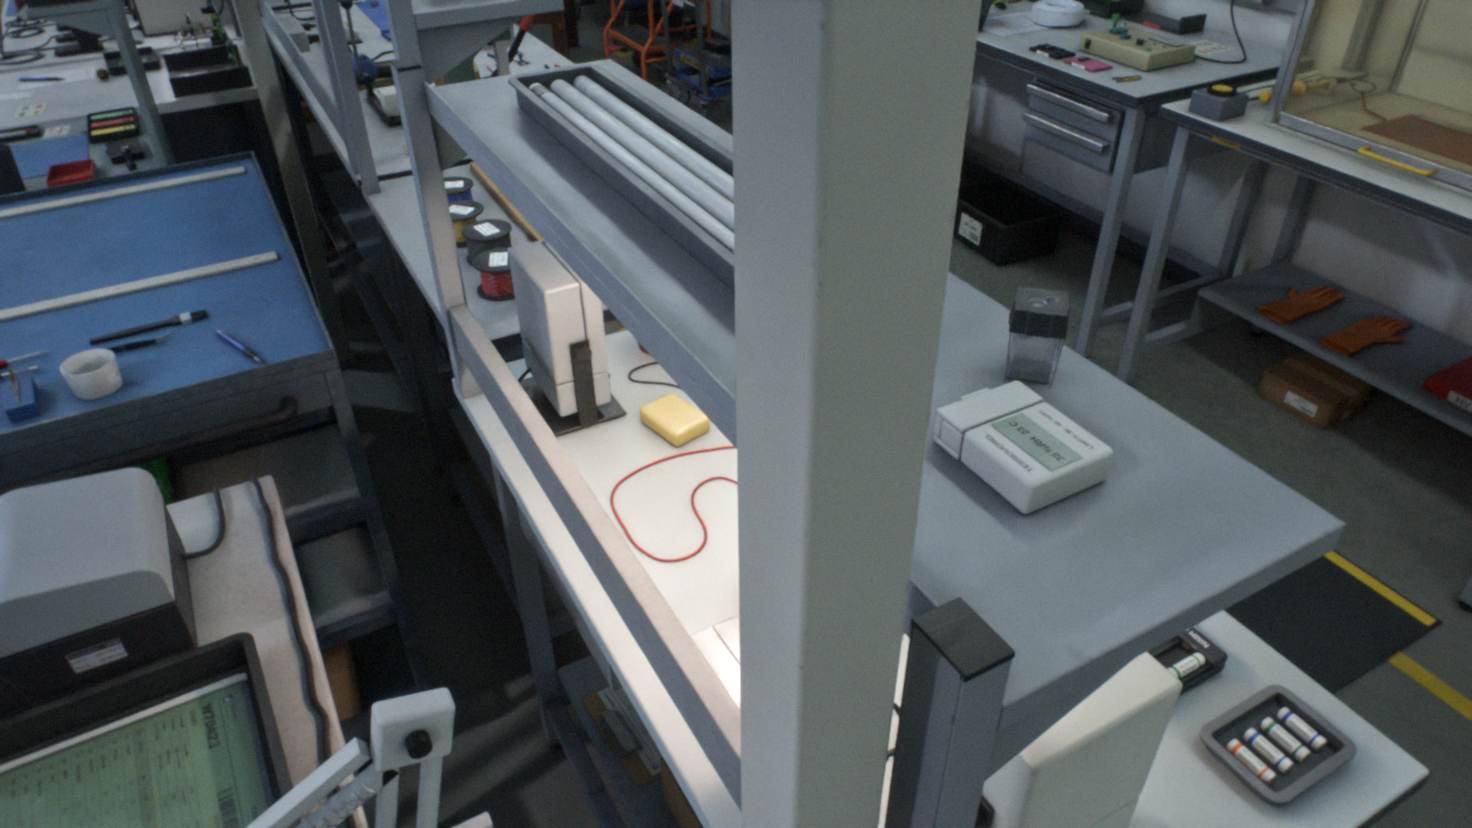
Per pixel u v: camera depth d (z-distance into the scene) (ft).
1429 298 9.565
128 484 3.697
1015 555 1.868
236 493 4.378
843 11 0.862
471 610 7.782
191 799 3.105
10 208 6.410
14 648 3.246
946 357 2.442
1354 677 7.154
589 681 6.221
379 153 7.785
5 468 4.368
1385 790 3.130
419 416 9.942
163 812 3.067
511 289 5.823
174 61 9.613
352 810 1.629
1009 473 1.955
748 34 0.981
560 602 7.063
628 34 18.816
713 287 2.747
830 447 1.145
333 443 5.903
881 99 0.931
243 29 8.641
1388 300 9.927
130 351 4.933
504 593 7.932
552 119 3.587
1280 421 9.782
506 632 7.594
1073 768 2.444
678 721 3.374
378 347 11.035
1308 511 1.964
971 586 1.803
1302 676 3.508
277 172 9.712
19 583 3.218
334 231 12.344
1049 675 1.634
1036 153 13.643
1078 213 12.897
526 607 5.906
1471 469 9.140
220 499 4.287
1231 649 3.613
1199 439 2.161
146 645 3.483
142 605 3.398
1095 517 1.954
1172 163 8.909
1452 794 6.381
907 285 1.073
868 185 0.976
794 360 1.097
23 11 10.367
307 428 5.992
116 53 10.036
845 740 1.503
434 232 4.456
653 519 4.222
